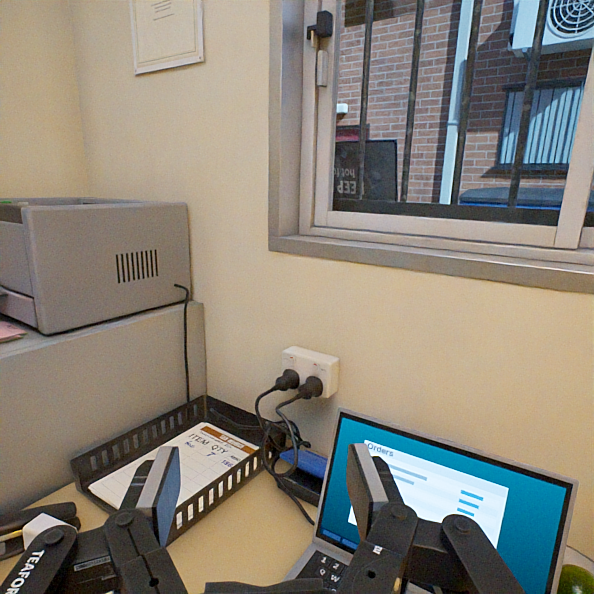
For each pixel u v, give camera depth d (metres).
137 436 0.975
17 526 0.661
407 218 0.808
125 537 0.125
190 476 0.853
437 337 0.747
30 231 0.744
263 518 0.761
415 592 0.607
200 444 0.959
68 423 0.832
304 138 0.884
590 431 0.641
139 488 0.153
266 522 0.752
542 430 0.680
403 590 0.132
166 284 1.002
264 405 1.030
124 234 0.890
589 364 0.623
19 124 1.080
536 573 0.536
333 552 0.674
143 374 0.958
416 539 0.133
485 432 0.735
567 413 0.654
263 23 0.806
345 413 0.681
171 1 0.912
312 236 0.918
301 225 0.935
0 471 0.744
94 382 0.862
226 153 0.927
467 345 0.720
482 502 0.573
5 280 0.845
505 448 0.721
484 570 0.117
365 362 0.842
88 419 0.866
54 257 0.782
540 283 0.633
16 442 0.757
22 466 0.773
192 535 0.719
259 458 0.862
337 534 0.671
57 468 0.830
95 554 0.125
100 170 1.200
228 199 0.952
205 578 0.641
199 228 1.024
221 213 0.973
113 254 0.878
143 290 0.953
